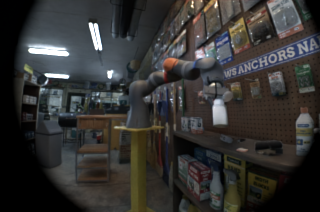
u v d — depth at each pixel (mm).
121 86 7259
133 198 1093
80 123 1890
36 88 2441
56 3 2021
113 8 1949
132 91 1233
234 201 568
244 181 679
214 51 1128
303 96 530
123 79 6864
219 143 705
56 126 2345
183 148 1173
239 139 766
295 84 568
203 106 1241
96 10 2311
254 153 500
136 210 1046
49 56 4216
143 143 1212
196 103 1352
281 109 621
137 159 1137
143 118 1201
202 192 779
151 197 1531
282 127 605
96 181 1793
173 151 1135
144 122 1189
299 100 545
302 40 539
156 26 2859
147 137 2951
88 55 4288
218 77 699
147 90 1295
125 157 2696
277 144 522
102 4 2179
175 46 1977
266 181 561
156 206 1355
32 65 5006
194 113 1372
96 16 2471
